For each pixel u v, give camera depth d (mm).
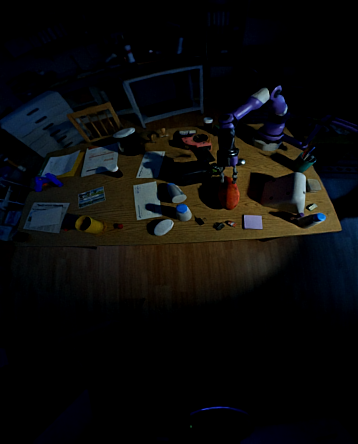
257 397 760
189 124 1892
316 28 881
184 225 632
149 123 2005
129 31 1128
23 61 1234
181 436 618
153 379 928
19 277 1411
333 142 1051
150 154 793
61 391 901
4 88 1560
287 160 684
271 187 600
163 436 609
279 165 679
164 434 631
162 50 1296
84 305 1236
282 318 1010
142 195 705
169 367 964
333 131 1068
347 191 1299
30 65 1327
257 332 999
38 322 1207
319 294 1029
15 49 1024
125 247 1390
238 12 806
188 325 1091
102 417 772
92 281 1311
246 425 524
